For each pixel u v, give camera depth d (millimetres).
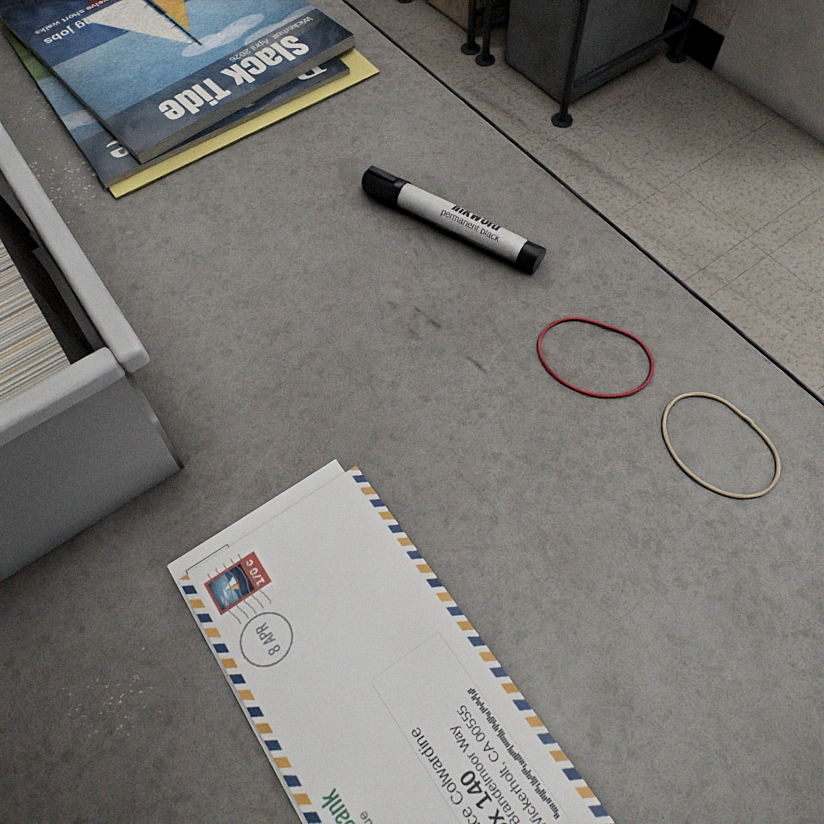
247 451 383
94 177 493
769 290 1529
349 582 343
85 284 278
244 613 337
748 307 1508
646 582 341
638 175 1712
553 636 330
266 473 376
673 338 410
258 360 412
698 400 389
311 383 403
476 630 333
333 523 358
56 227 294
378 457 379
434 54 1969
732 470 368
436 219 447
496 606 338
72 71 526
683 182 1695
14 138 516
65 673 329
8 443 269
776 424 381
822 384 1409
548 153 1759
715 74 1889
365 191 477
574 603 337
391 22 2049
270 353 414
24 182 308
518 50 1868
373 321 423
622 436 380
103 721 318
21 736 316
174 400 401
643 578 342
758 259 1572
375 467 376
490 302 427
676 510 359
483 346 412
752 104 1825
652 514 358
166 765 309
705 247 1594
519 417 388
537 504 363
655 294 426
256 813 299
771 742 305
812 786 296
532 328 417
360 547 351
